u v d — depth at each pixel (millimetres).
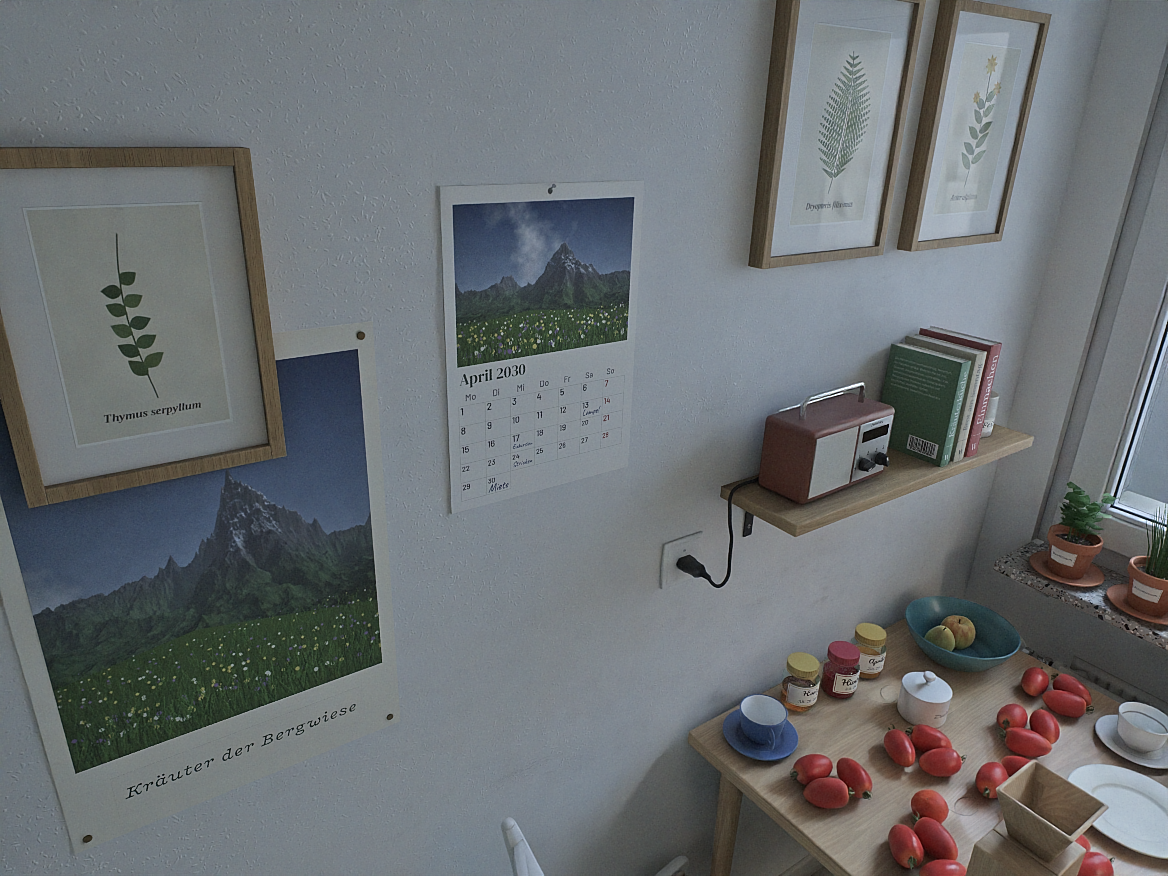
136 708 913
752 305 1283
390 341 947
